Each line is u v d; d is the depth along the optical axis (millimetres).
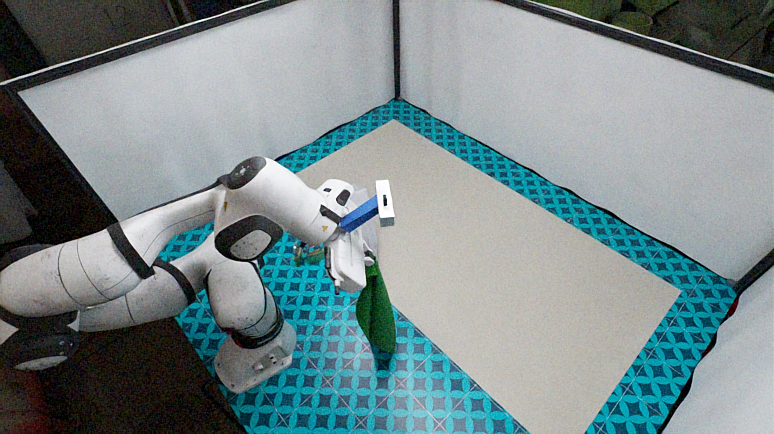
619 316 1177
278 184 621
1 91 2706
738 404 699
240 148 1541
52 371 2019
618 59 1159
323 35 1529
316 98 1663
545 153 1520
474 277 1278
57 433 1805
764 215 1087
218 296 810
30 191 2910
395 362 1100
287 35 1422
